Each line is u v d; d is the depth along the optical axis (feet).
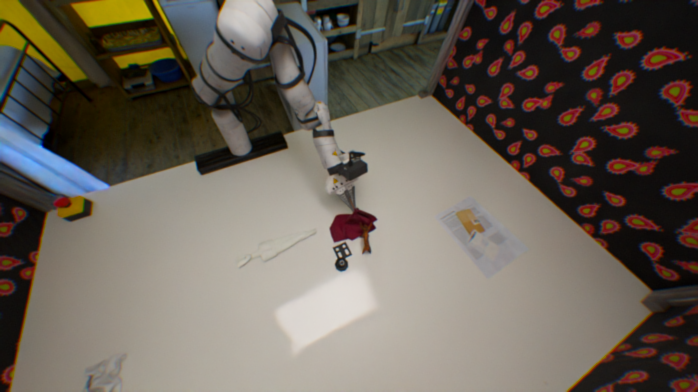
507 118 3.212
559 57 2.486
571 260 2.643
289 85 1.738
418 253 2.629
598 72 2.264
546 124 2.818
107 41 6.888
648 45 1.942
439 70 3.838
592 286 2.489
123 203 2.855
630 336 2.210
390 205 2.967
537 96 2.798
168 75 7.665
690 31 1.746
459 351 2.128
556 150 2.821
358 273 2.485
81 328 2.127
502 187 3.186
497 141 3.466
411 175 3.249
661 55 1.902
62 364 1.979
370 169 3.284
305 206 2.917
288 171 3.215
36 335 2.085
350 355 2.085
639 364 1.859
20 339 2.065
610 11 2.060
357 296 2.359
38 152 3.559
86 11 6.581
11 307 2.091
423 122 3.882
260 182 3.097
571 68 2.431
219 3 6.242
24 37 5.878
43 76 6.181
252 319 2.215
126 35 7.052
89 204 2.785
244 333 2.150
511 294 2.418
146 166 6.195
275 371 2.004
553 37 2.471
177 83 7.909
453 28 3.324
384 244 2.675
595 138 2.459
